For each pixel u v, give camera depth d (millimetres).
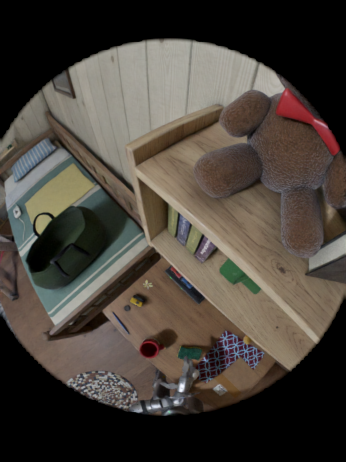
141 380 1196
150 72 321
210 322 807
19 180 1455
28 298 1458
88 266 1097
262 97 131
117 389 1127
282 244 191
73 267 935
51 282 858
